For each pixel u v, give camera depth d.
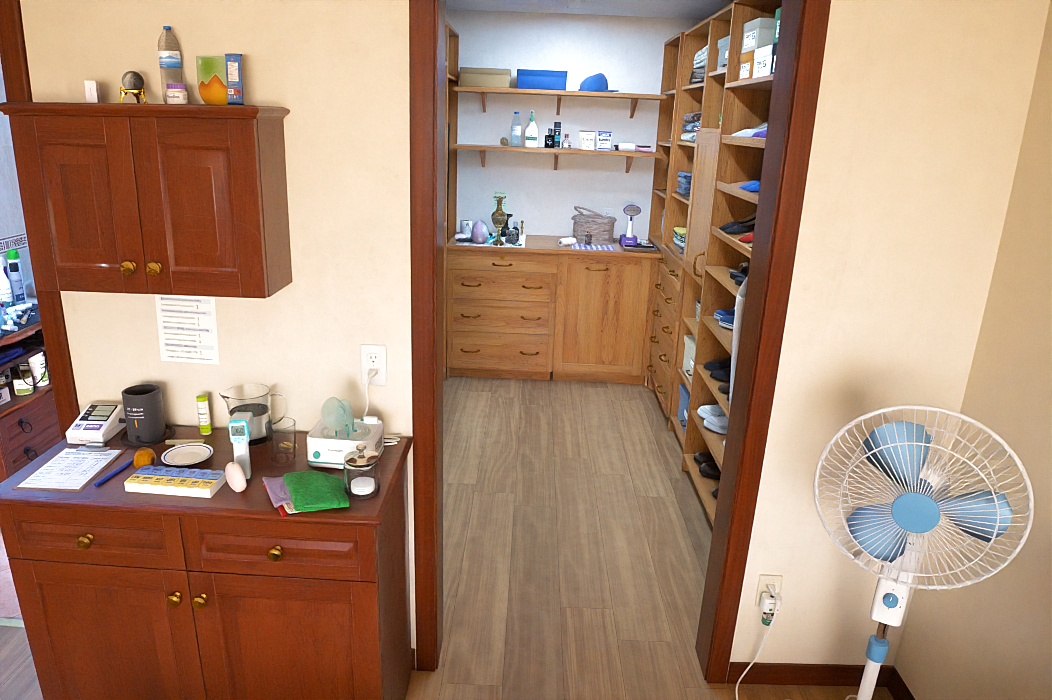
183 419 1.988
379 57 1.682
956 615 1.887
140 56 1.691
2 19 1.655
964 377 1.895
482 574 2.723
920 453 1.482
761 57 2.686
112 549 1.622
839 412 1.935
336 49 1.679
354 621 1.662
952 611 1.907
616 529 3.063
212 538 1.608
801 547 2.069
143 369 1.944
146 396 1.826
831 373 1.901
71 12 1.662
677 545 2.959
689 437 3.547
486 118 4.765
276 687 1.733
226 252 1.648
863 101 1.685
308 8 1.651
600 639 2.397
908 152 1.719
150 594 1.664
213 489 1.621
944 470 1.399
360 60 1.685
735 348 2.112
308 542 1.606
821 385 1.912
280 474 1.730
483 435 3.928
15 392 3.180
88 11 1.660
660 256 4.453
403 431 1.982
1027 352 1.661
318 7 1.650
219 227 1.628
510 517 3.126
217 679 1.729
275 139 1.683
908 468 1.494
